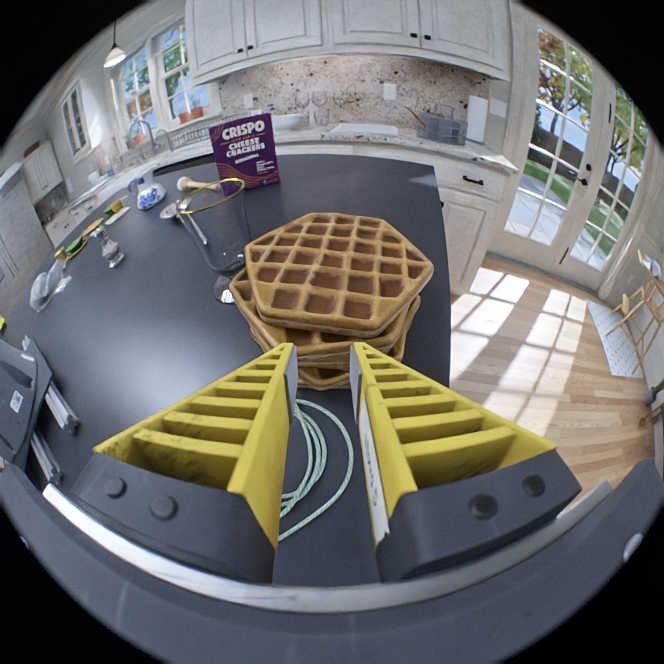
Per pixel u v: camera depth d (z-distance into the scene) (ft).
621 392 2.976
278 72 3.183
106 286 1.349
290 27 1.762
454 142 2.736
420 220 1.540
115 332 1.073
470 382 3.783
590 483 2.107
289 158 2.589
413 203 1.701
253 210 1.719
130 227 1.933
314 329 0.634
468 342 4.255
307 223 0.916
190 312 1.123
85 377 0.893
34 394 0.655
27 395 0.588
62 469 0.550
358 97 3.509
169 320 1.100
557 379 3.578
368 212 1.604
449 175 2.866
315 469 0.689
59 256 1.786
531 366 3.829
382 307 0.625
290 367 0.258
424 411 0.180
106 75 1.957
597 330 4.157
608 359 3.588
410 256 0.805
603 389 3.186
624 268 3.556
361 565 0.504
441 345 0.959
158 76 2.974
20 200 2.745
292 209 1.675
